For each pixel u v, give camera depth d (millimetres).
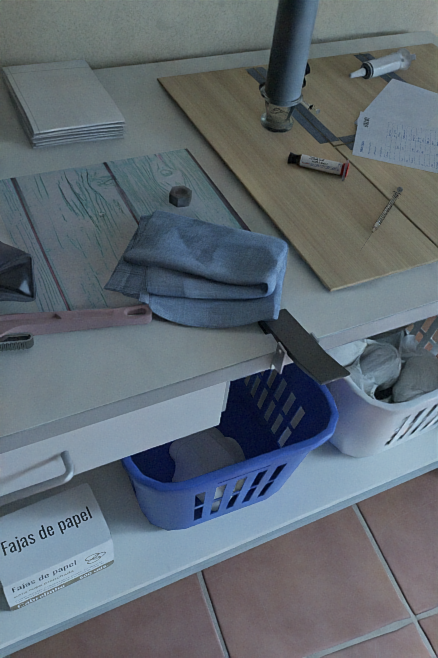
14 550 1122
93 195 930
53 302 776
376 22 1446
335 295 836
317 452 1450
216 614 1382
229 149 1029
